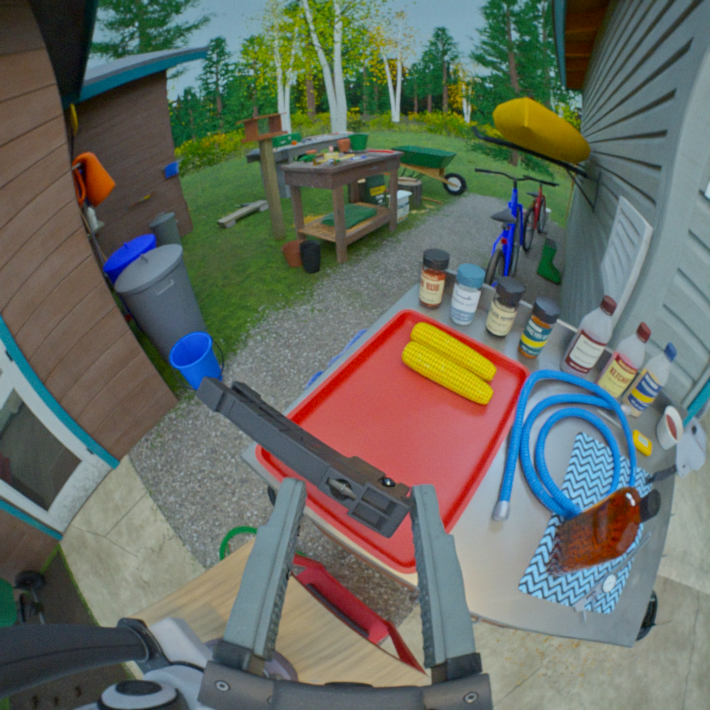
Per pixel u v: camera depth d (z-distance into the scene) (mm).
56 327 745
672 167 146
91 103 910
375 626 726
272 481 406
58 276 670
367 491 128
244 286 2340
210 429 1466
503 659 576
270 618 67
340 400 496
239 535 1097
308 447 141
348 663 269
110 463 1206
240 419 152
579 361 468
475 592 279
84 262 775
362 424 464
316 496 388
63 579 563
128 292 1239
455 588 80
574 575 251
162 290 1331
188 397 1608
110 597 664
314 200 3726
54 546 699
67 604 442
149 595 782
